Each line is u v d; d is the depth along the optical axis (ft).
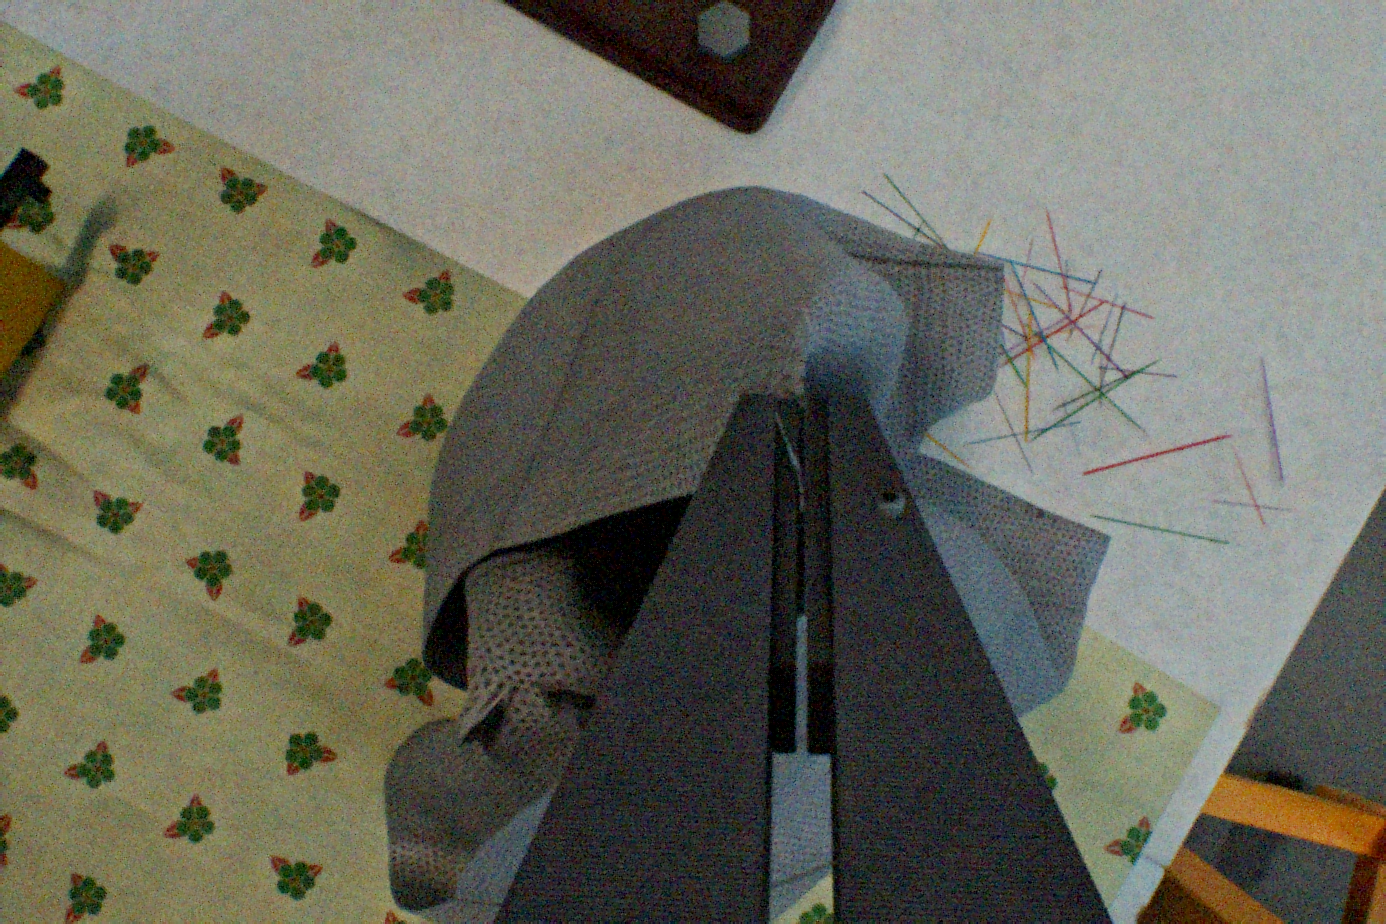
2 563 1.126
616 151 1.121
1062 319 1.097
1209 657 1.082
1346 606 3.804
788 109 1.116
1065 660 1.067
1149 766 1.079
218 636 1.115
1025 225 1.104
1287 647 1.080
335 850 1.103
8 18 1.148
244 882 1.106
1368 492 1.083
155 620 1.118
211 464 1.122
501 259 1.121
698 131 1.119
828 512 0.325
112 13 1.145
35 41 1.144
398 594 1.110
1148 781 1.078
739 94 1.047
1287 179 1.096
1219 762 1.078
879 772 0.254
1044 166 1.105
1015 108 1.108
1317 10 1.101
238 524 1.119
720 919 0.230
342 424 1.119
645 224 0.947
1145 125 1.103
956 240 1.106
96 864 1.111
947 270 1.055
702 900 0.233
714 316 0.577
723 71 1.047
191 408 1.125
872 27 1.116
